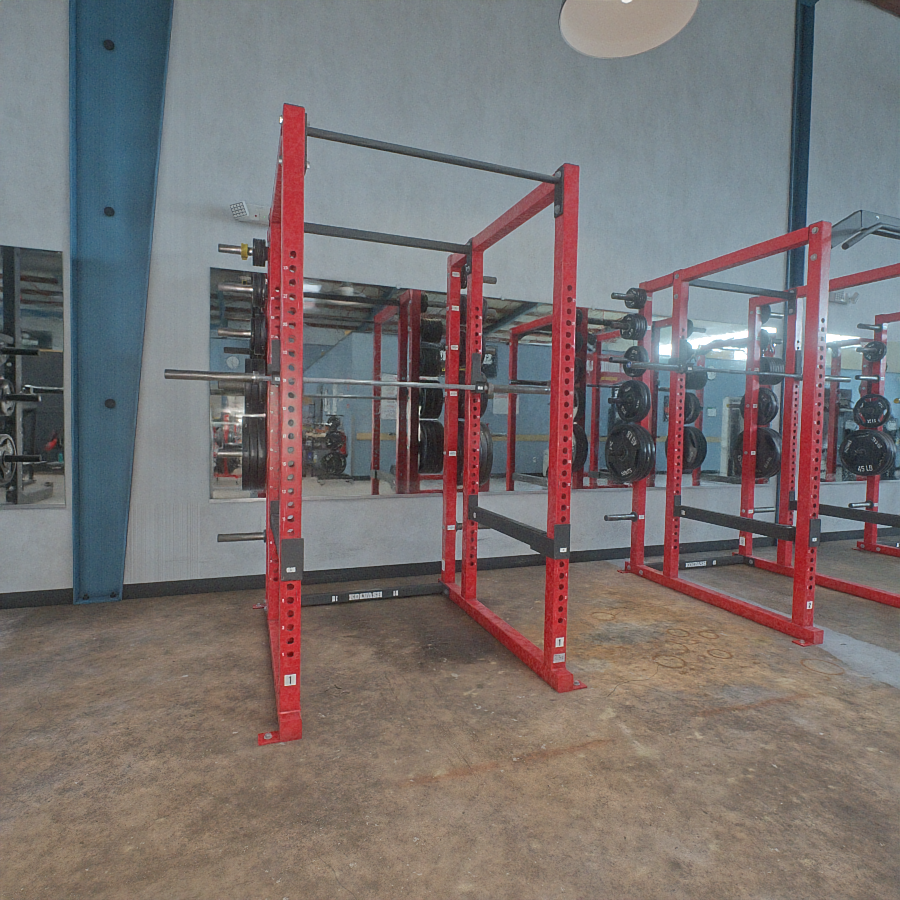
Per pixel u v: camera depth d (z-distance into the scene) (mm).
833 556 5078
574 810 1657
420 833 1552
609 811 1655
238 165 3622
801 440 3036
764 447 4662
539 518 4541
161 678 2449
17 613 3215
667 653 2827
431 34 4035
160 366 3516
